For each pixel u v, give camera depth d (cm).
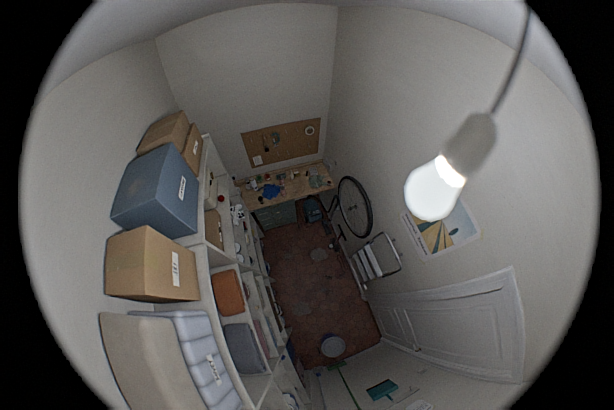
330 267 254.9
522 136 22.7
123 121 44.1
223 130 155.3
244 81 121.7
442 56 41.6
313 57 121.4
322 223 293.2
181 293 39.6
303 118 179.5
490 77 26.0
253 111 151.4
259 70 117.9
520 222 29.1
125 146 47.8
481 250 50.4
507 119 27.1
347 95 132.6
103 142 31.6
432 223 83.8
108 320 12.9
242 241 139.8
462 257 62.8
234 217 149.1
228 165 196.9
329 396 87.5
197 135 88.5
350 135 152.8
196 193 73.5
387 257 142.8
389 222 129.7
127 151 49.7
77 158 17.1
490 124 6.8
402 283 123.8
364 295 215.8
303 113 173.8
